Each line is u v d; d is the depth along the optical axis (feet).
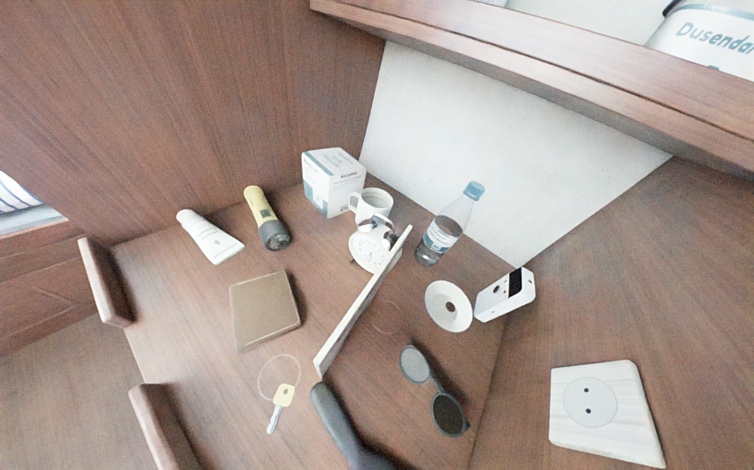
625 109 0.500
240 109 1.025
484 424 0.833
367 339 0.982
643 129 0.562
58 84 0.567
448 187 1.774
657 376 0.459
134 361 2.458
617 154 1.039
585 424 0.498
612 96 0.504
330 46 1.165
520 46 0.572
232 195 1.304
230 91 0.940
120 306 0.736
